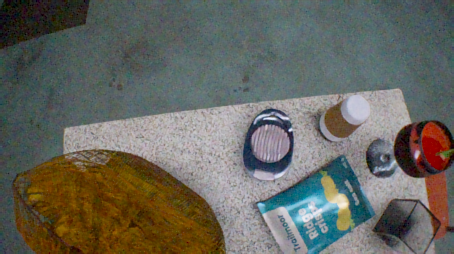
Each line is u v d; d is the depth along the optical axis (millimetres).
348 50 1345
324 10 1421
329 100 454
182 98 1231
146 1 1400
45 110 1195
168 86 1247
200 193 403
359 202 373
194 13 1377
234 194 404
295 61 1308
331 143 431
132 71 1266
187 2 1400
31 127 1166
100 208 164
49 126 1172
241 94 1246
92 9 1384
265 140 407
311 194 368
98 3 1398
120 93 1231
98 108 1206
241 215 395
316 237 351
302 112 445
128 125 430
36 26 1349
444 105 1280
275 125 414
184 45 1314
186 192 261
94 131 425
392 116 450
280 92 1255
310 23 1385
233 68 1283
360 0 1469
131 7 1386
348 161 423
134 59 1286
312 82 1277
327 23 1392
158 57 1291
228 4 1402
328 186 373
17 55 1290
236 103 1232
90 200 160
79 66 1270
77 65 1272
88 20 1359
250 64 1293
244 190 406
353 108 337
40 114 1188
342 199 366
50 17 1368
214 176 411
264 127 404
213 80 1262
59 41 1317
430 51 1389
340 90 1272
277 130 400
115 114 1200
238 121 437
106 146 418
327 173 384
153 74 1263
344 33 1378
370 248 381
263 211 378
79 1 1399
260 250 380
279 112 407
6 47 1308
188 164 415
